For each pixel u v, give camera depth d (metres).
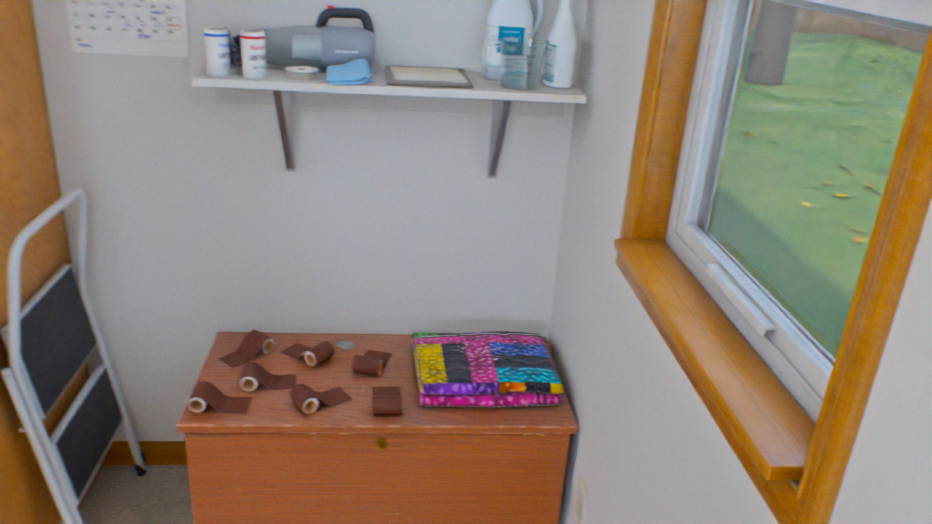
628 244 1.492
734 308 1.215
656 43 1.401
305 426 1.835
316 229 2.166
